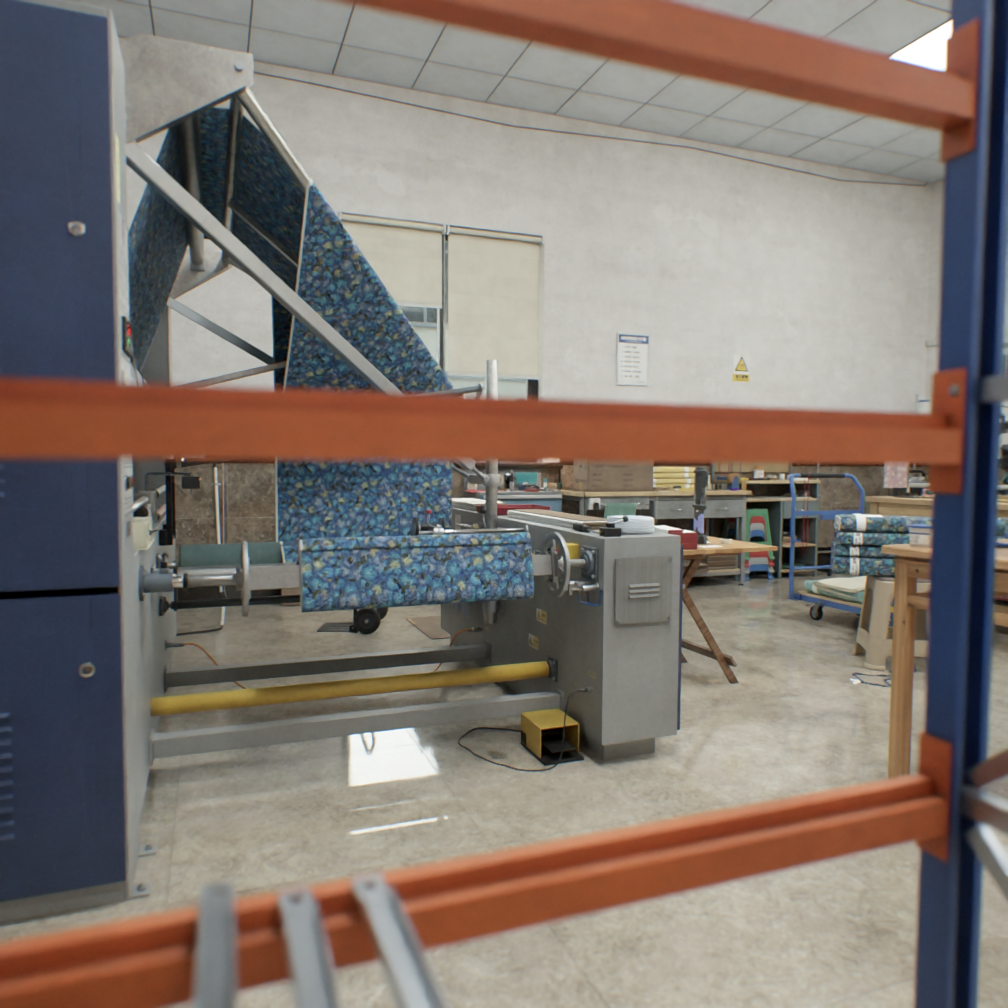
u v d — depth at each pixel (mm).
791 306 7359
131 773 1882
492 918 735
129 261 2398
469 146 6160
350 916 696
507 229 6310
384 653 3517
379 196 5930
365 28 5139
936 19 4992
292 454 647
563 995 1503
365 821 2222
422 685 2769
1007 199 918
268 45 5360
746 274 7159
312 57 5516
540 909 753
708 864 821
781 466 7357
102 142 1695
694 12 760
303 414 648
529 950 1640
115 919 1742
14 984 603
